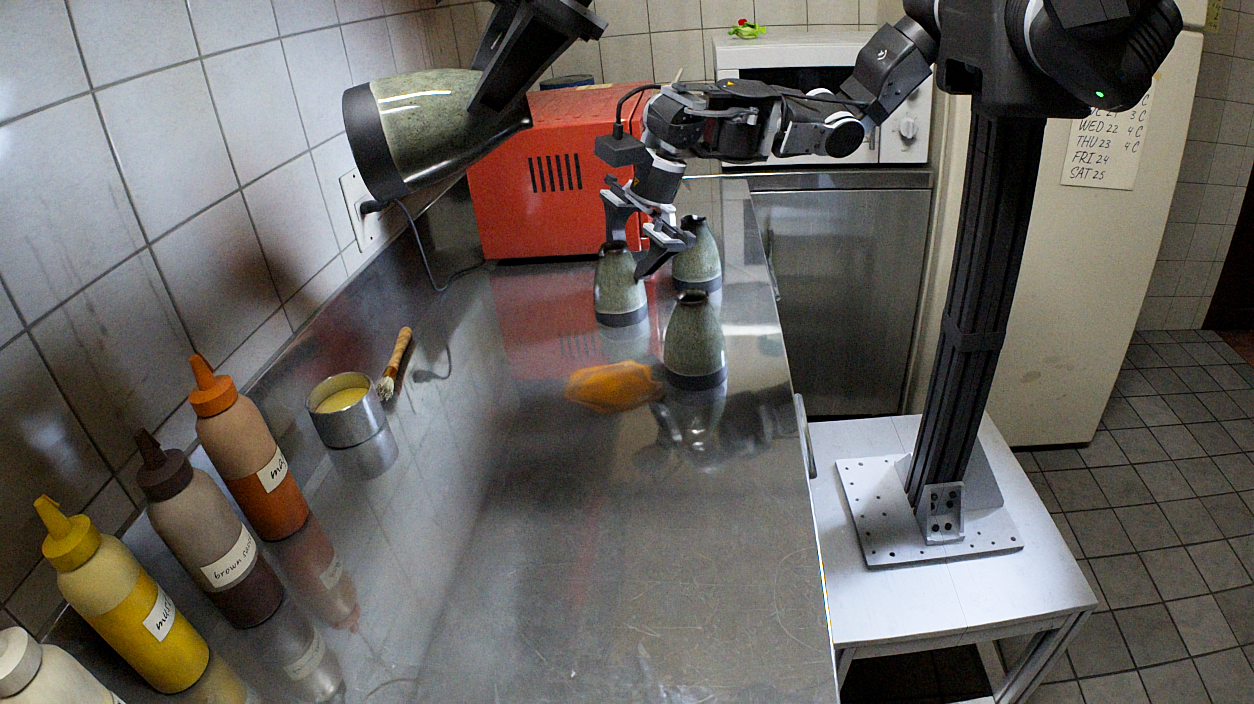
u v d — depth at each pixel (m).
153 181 0.496
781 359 0.694
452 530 0.529
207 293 0.575
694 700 0.372
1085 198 1.113
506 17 0.353
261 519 0.511
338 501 0.572
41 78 0.362
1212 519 1.176
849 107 0.724
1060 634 0.703
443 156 0.325
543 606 0.452
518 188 0.921
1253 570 1.015
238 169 0.616
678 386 0.667
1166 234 1.697
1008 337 1.324
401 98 0.308
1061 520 1.307
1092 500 1.334
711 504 0.523
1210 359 1.698
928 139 1.190
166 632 0.373
